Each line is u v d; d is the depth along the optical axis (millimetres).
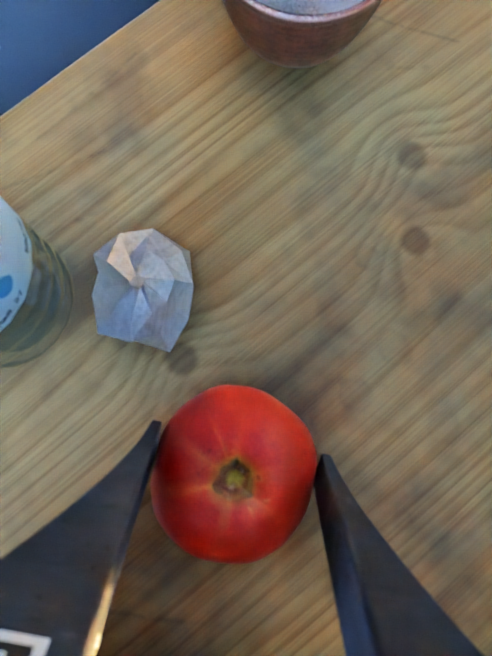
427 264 254
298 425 197
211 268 253
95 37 413
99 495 152
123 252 227
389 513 237
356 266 254
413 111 267
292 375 246
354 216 258
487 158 263
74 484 237
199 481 184
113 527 140
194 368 246
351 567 148
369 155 263
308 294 252
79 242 254
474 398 245
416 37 273
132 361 246
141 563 232
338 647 228
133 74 268
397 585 142
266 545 187
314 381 245
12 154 261
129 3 410
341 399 244
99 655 226
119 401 243
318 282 252
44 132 263
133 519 155
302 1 261
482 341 249
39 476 237
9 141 262
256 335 248
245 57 270
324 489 192
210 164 261
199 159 261
